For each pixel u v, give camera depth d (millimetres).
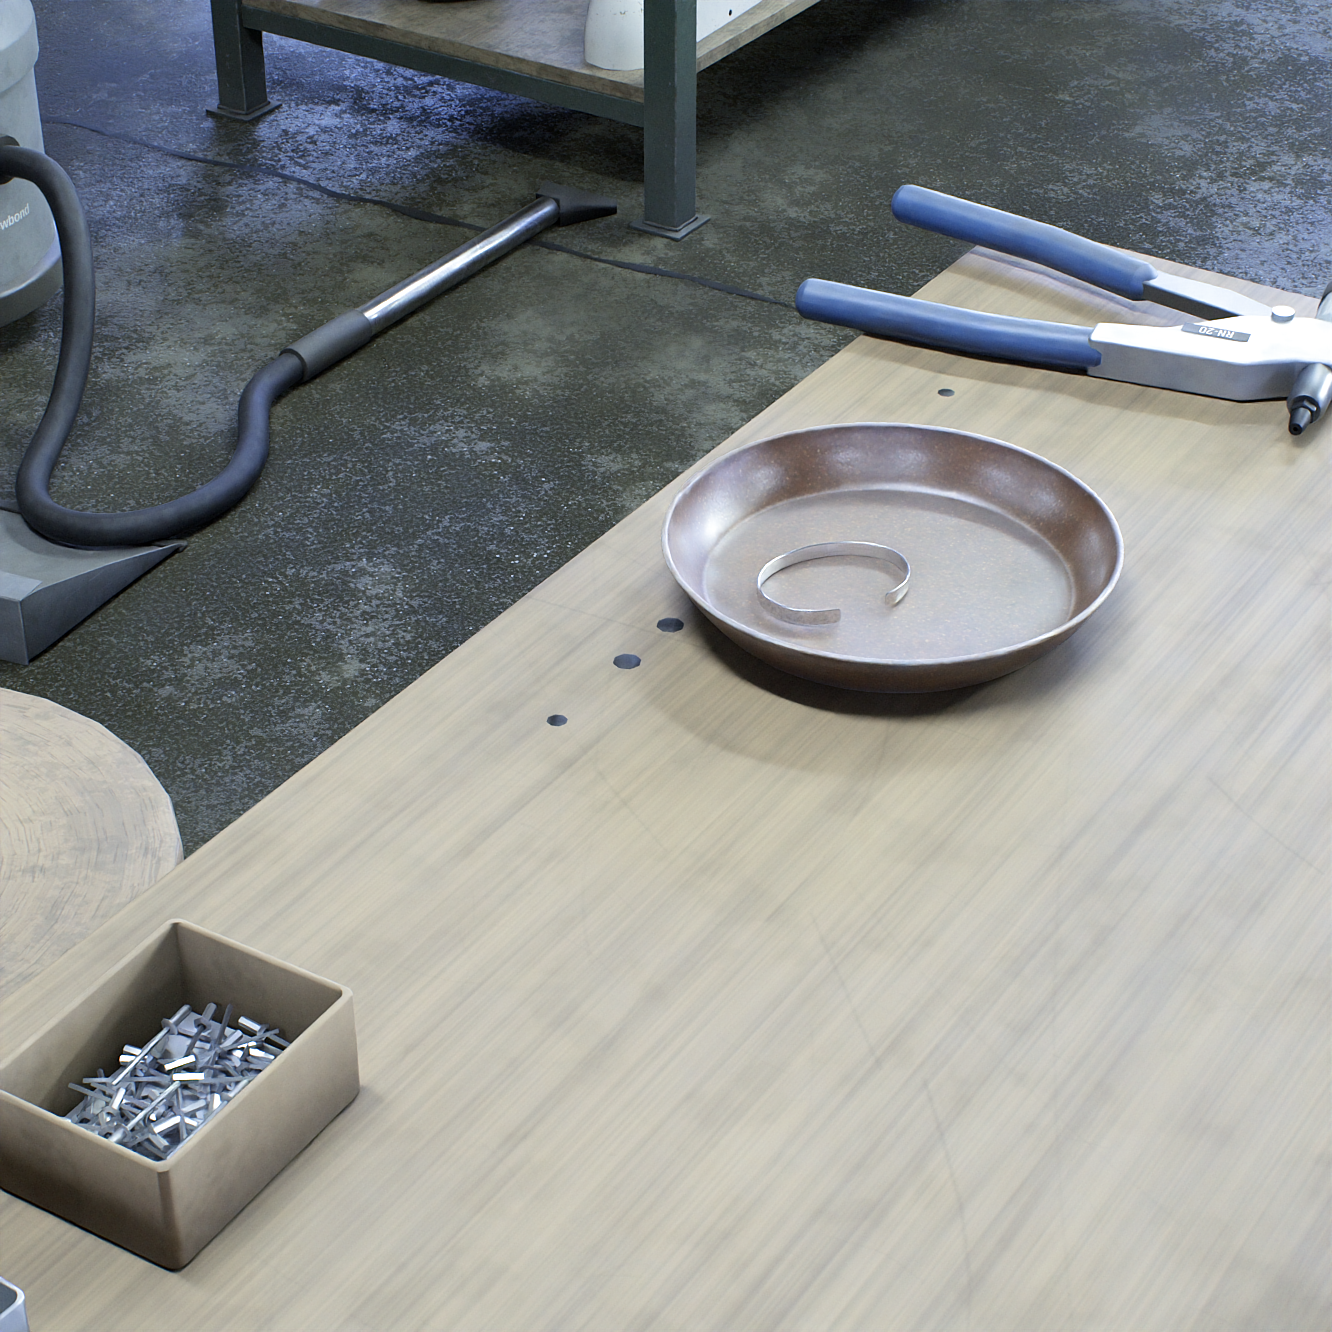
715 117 3529
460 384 2925
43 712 1362
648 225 3245
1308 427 1192
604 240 3222
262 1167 802
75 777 1317
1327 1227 795
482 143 3459
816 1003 877
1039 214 3285
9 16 2830
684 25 3106
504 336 3017
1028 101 3576
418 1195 805
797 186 3351
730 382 2929
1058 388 1221
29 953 1208
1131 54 3715
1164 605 1072
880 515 1118
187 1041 849
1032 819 957
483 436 2831
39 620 2469
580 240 3222
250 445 2749
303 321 3047
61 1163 781
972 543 1100
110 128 3499
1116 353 1218
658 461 2788
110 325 3039
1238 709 1013
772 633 1047
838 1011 873
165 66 3674
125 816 1291
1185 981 886
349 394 2906
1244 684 1027
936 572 1083
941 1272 780
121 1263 782
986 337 1234
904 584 1064
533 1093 842
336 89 3607
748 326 3038
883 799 967
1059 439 1182
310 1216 798
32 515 2645
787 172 3385
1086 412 1203
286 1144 810
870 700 1018
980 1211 800
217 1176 781
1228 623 1062
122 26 3797
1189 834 950
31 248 2947
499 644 1049
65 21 3814
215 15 3470
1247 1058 855
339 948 899
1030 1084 845
